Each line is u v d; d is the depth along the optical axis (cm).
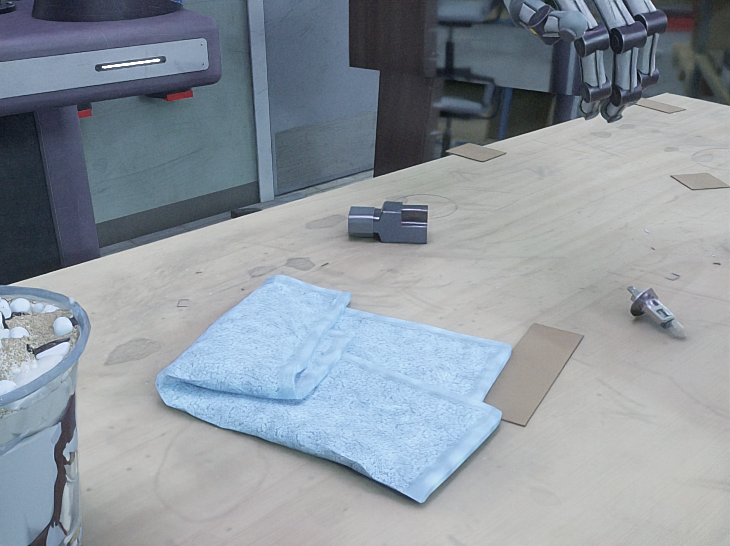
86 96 89.1
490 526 37.7
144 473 41.1
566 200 74.7
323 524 37.9
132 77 90.9
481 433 42.7
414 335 52.1
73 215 123.2
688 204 73.8
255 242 66.6
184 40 92.8
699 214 71.6
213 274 61.3
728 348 51.6
